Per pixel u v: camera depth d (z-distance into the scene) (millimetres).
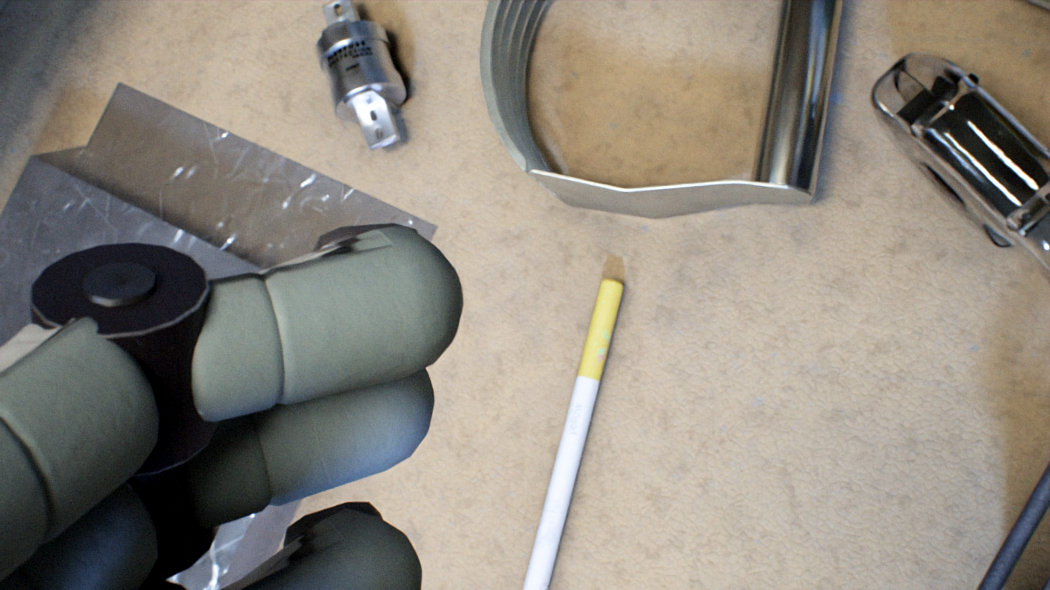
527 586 559
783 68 540
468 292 601
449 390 595
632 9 603
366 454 147
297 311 128
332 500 602
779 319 556
